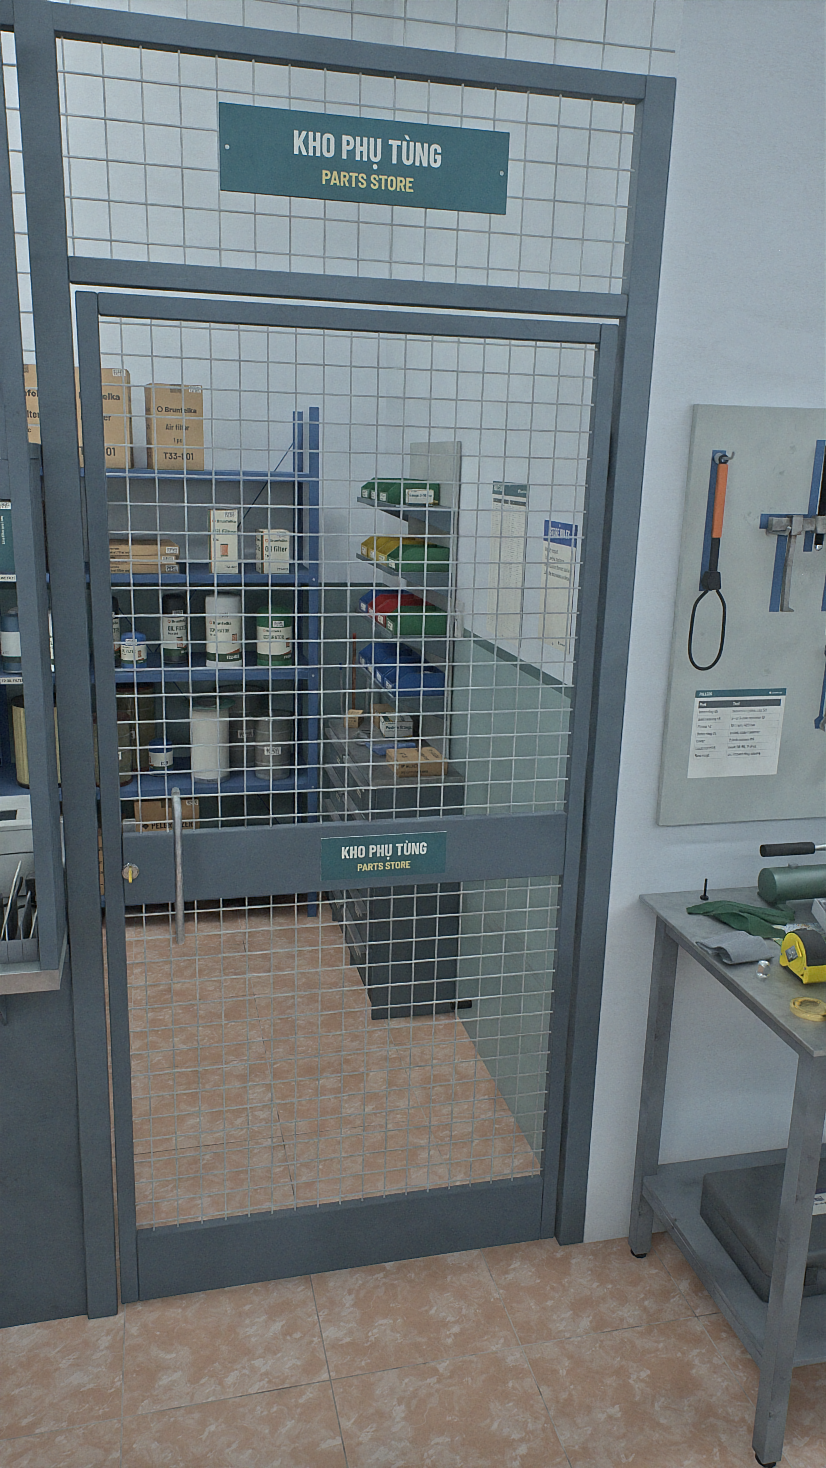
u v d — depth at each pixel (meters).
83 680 1.951
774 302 2.078
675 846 2.331
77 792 1.999
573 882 2.301
